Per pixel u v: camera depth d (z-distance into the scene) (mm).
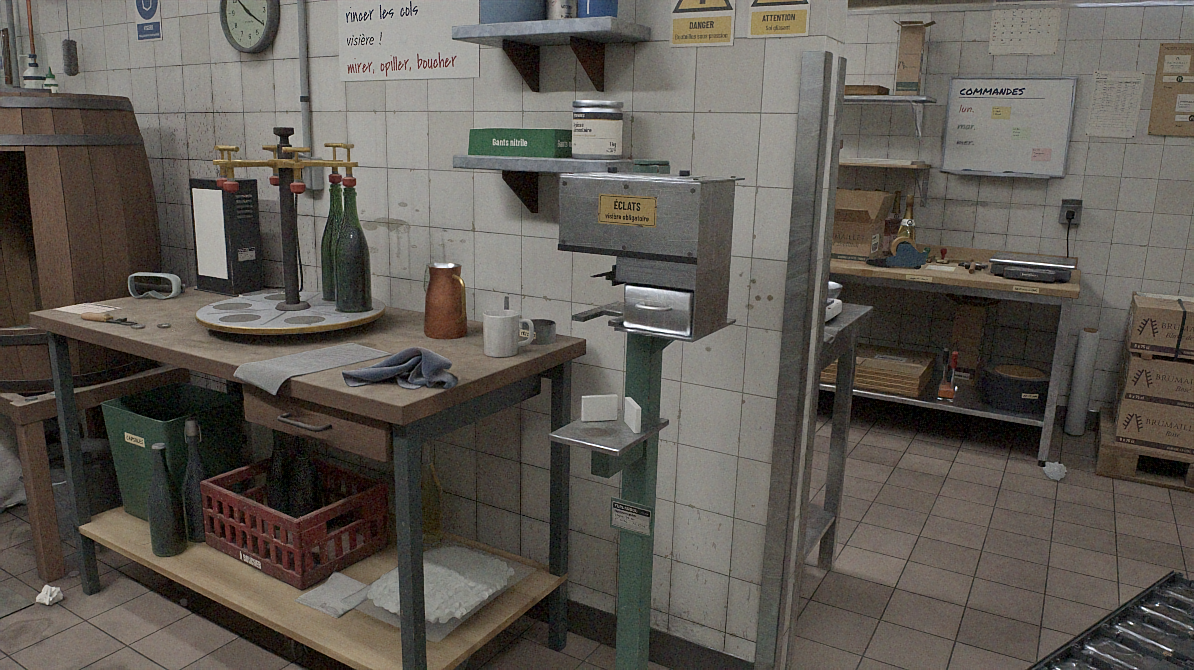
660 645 2117
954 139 4068
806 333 1783
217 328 1871
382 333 2028
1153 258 3736
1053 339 4016
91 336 2010
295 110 2447
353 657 1766
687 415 1959
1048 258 3678
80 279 2356
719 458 1936
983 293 3517
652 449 1704
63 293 2334
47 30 3071
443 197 2216
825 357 2215
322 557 2055
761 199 1771
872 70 4220
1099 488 3301
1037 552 2761
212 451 2329
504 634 2249
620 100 1898
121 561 2555
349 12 2266
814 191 1704
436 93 2165
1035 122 3870
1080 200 3723
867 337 4487
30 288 2795
